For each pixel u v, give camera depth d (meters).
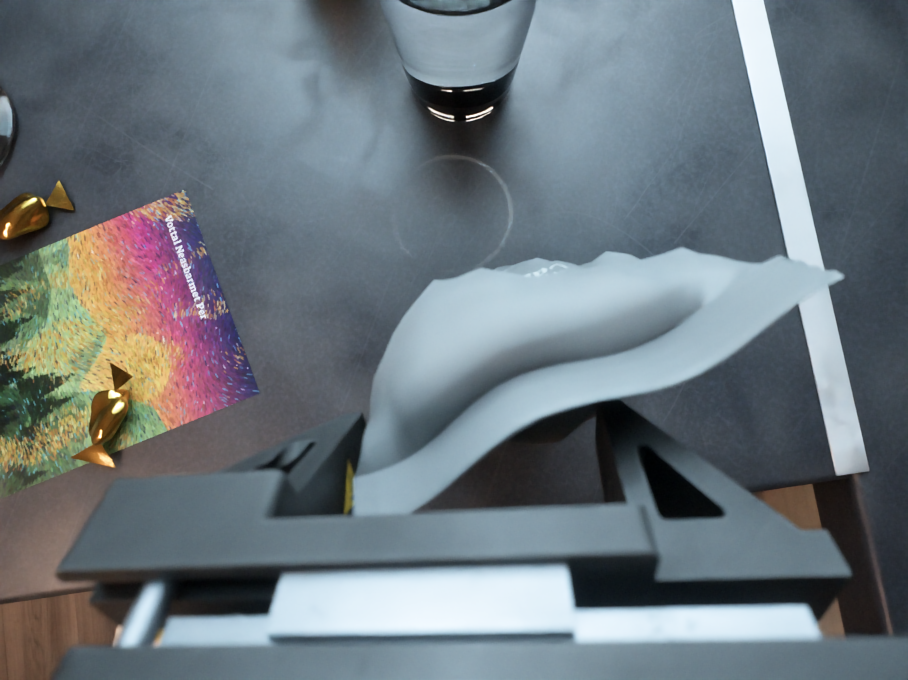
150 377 0.283
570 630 0.061
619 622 0.066
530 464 0.271
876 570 0.261
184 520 0.078
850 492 0.268
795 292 0.097
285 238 0.287
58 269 0.290
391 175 0.287
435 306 0.120
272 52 0.296
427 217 0.284
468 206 0.284
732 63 0.284
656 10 0.288
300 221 0.287
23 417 0.284
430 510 0.271
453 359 0.107
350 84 0.292
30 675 1.168
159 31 0.300
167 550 0.075
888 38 0.281
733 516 0.092
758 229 0.276
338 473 0.108
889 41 0.281
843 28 0.283
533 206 0.282
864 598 0.270
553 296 0.111
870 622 0.268
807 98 0.280
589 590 0.072
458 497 0.271
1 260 0.293
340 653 0.060
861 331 0.269
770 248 0.275
